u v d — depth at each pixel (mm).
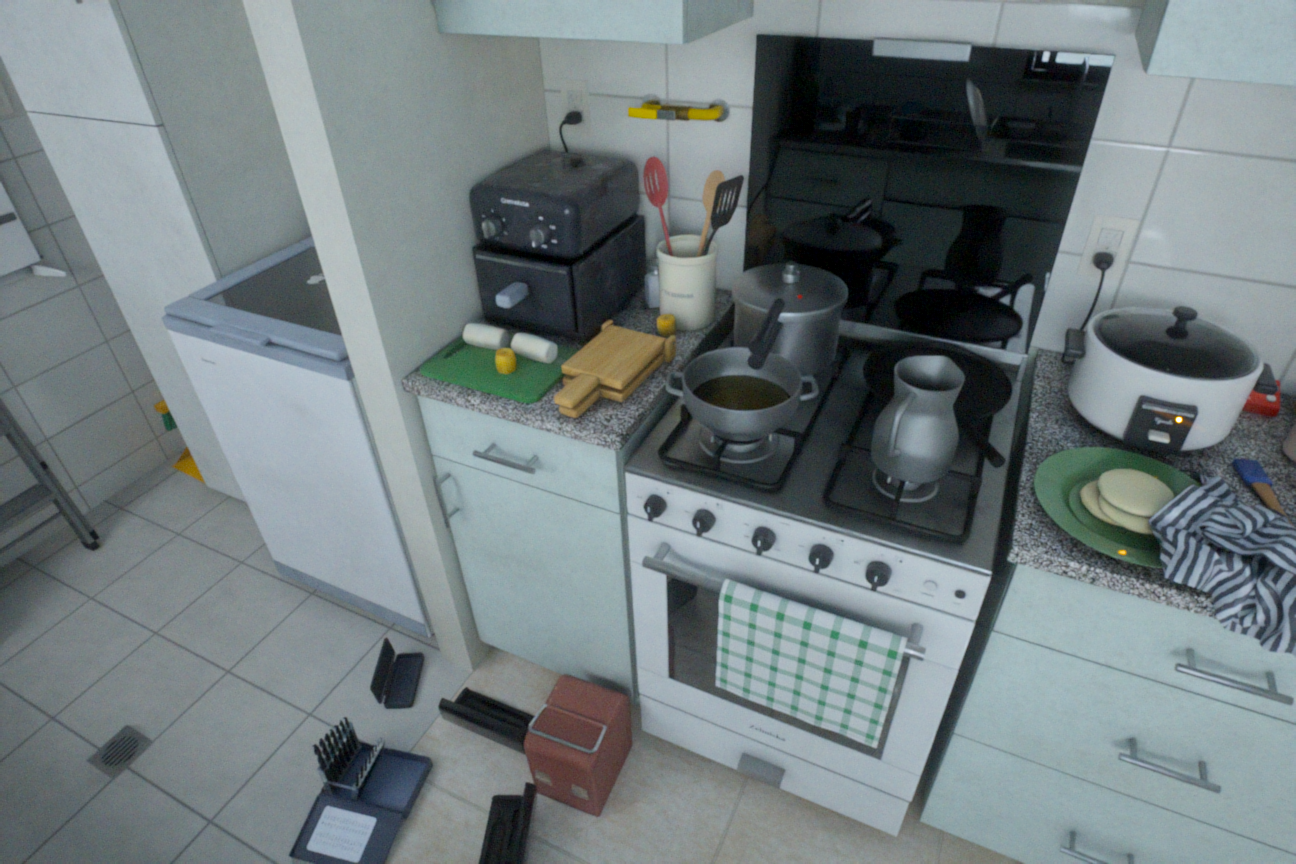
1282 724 1025
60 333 2310
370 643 2047
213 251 1836
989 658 1197
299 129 1178
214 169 1787
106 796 1707
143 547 2370
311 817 1644
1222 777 1121
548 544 1555
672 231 1691
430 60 1318
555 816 1653
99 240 2003
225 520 2464
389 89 1251
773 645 1260
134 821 1659
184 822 1656
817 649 1218
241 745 1807
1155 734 1133
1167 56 894
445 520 1598
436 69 1337
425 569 1775
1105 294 1366
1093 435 1244
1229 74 877
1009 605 1121
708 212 1524
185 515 2489
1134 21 1133
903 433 1121
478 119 1471
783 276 1386
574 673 1802
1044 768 1279
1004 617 1138
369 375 1452
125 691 1937
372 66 1208
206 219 1800
